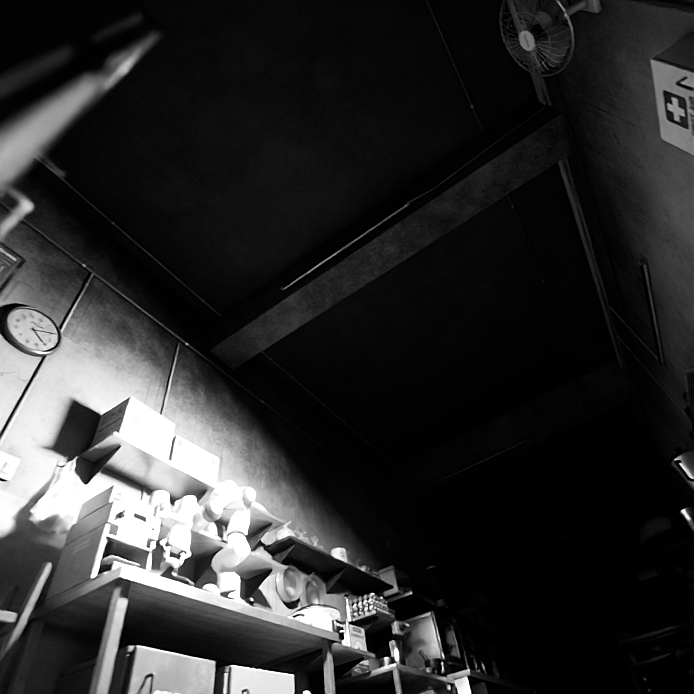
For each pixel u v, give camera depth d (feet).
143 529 6.284
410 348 14.824
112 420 7.725
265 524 9.754
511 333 14.932
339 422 16.992
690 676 18.505
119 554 6.531
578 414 16.460
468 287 13.408
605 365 16.578
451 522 23.828
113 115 9.245
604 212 9.855
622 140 7.394
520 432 17.031
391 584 13.450
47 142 2.170
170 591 5.358
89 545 5.816
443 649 11.632
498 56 9.361
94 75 1.315
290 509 11.853
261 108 9.499
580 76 7.555
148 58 8.663
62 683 5.131
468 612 16.277
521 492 22.694
